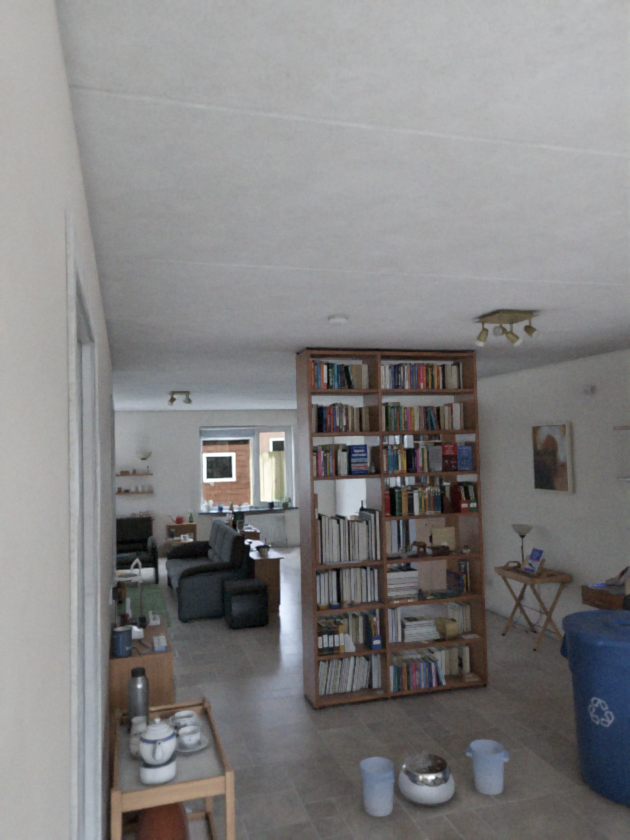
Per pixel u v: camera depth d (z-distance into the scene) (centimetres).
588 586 503.6
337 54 125.8
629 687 345.2
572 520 610.5
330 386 491.2
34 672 70.6
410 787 351.8
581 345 517.7
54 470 92.2
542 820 335.8
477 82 136.8
